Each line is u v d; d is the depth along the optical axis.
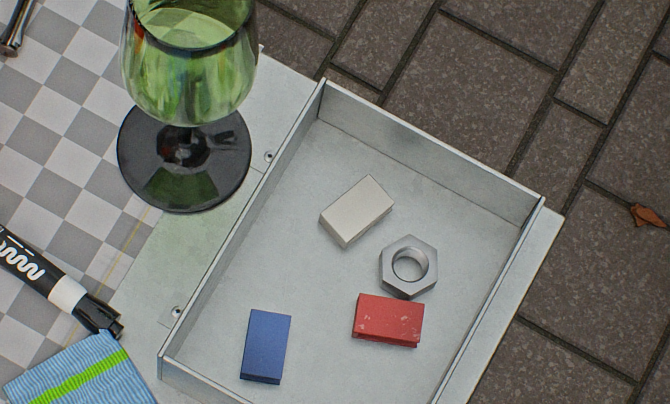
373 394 1.053
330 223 1.064
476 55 2.050
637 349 1.971
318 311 1.064
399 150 1.077
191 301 1.002
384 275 1.056
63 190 1.070
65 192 1.070
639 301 1.986
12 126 1.078
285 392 1.049
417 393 1.055
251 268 1.067
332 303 1.066
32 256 1.040
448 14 2.066
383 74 2.033
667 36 2.076
